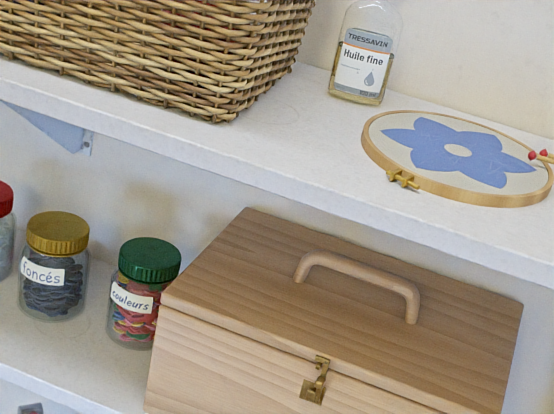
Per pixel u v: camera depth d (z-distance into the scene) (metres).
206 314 0.768
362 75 0.780
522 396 0.935
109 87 0.709
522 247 0.614
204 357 0.787
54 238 0.886
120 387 0.862
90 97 0.694
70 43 0.695
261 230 0.907
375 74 0.778
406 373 0.744
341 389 0.751
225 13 0.642
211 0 0.637
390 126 0.742
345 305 0.816
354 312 0.809
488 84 0.822
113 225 1.027
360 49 0.770
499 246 0.610
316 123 0.739
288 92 0.789
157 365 0.809
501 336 0.822
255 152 0.665
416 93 0.847
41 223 0.905
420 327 0.809
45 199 1.045
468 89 0.829
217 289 0.798
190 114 0.693
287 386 0.769
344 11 0.840
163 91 0.713
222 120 0.705
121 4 0.662
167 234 1.006
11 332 0.902
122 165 0.991
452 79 0.831
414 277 0.885
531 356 0.914
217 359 0.783
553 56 0.793
